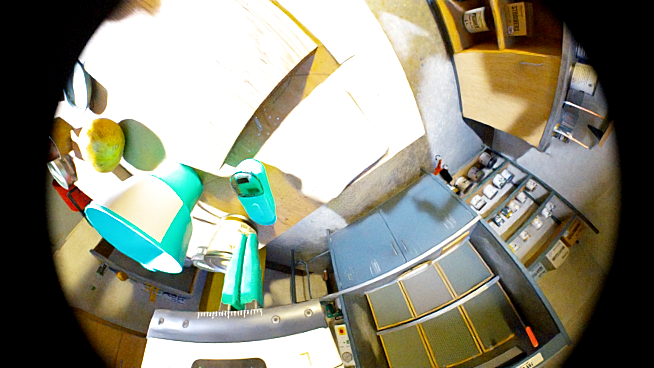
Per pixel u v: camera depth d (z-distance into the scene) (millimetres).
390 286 1376
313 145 180
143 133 94
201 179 173
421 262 1055
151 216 70
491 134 1140
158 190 87
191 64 68
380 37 104
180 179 130
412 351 782
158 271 719
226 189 198
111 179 81
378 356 833
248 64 90
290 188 226
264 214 208
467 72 600
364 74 135
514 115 462
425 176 1331
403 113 176
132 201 56
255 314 54
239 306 68
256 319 52
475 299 753
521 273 403
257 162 176
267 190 196
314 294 2161
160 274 722
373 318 1257
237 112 118
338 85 132
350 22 90
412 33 556
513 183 1069
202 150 130
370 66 128
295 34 81
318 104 148
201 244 278
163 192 92
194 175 157
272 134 164
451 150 1353
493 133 1100
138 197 63
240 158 173
